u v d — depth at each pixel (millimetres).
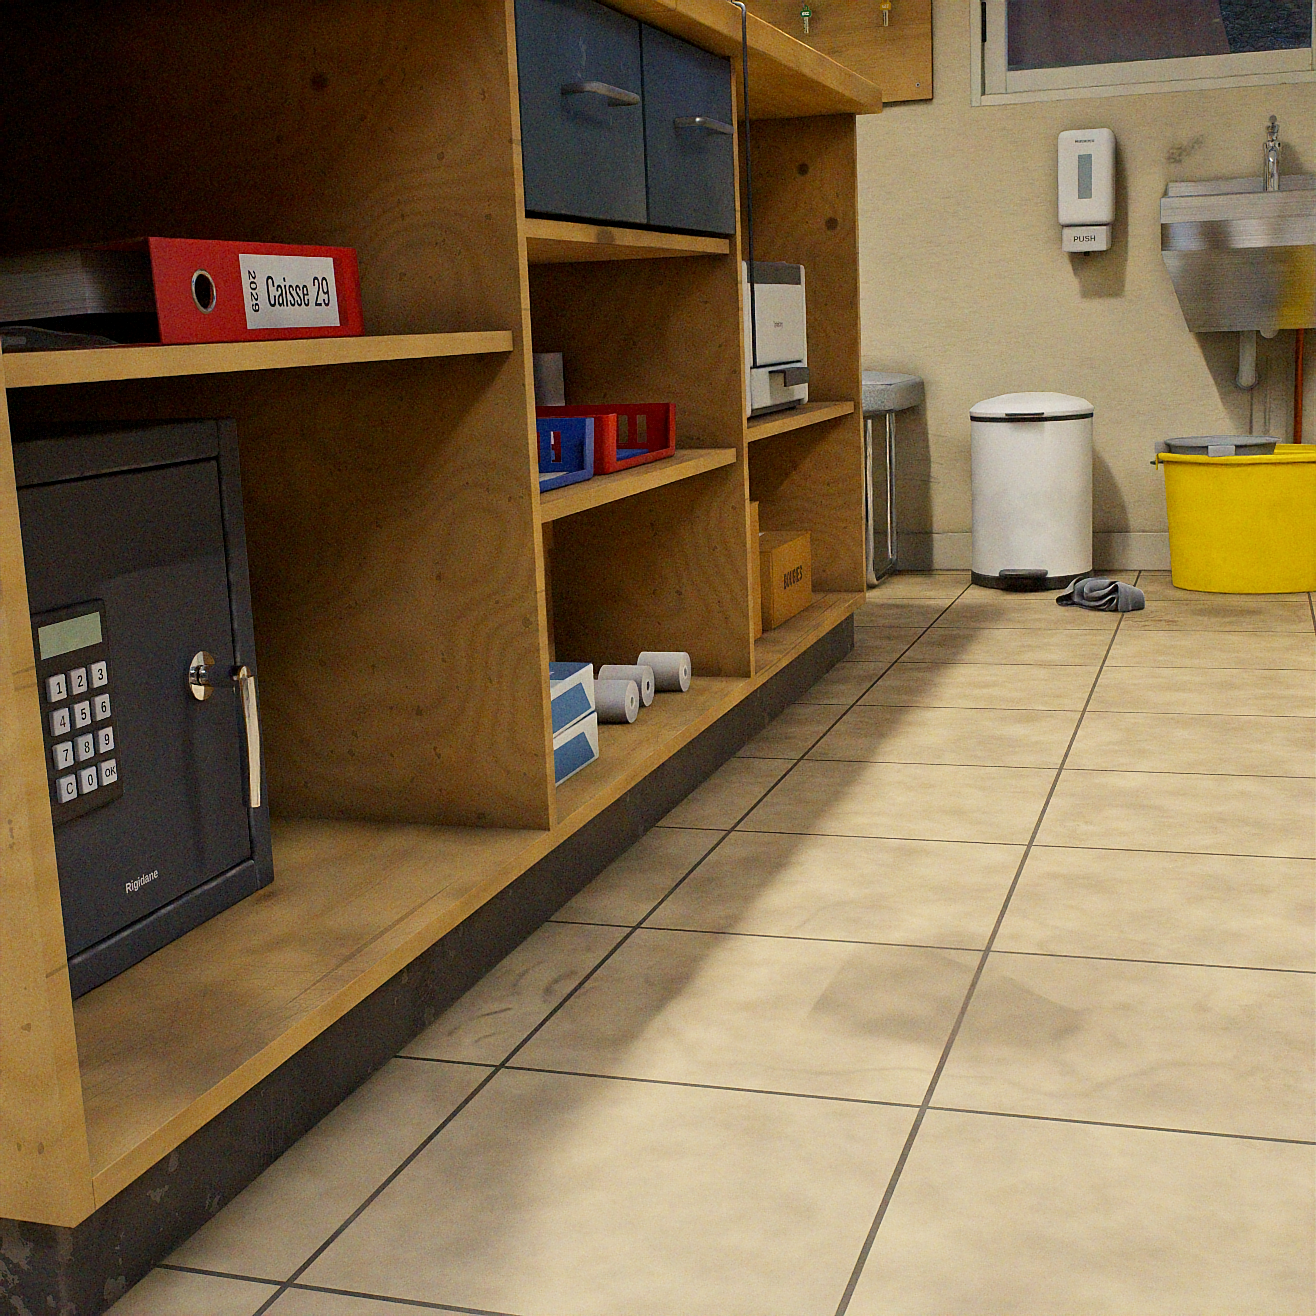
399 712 1697
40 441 1237
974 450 3656
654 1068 1374
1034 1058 1362
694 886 1812
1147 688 2649
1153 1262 1065
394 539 1665
